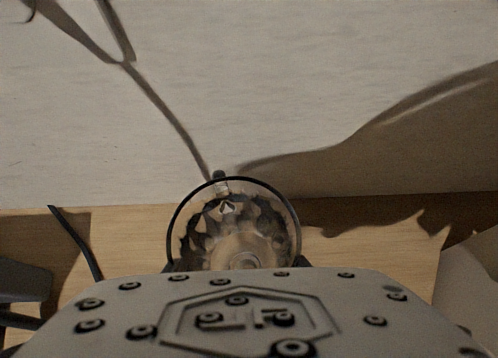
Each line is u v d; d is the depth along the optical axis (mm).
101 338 75
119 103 181
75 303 98
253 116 195
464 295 232
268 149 230
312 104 186
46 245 311
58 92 172
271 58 154
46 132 205
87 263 303
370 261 293
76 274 300
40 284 275
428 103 187
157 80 165
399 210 307
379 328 76
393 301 93
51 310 291
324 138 218
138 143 219
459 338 74
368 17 135
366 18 135
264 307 87
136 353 67
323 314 85
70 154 230
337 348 67
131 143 219
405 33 143
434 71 164
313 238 302
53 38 134
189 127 203
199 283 107
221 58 153
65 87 168
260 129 207
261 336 74
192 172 260
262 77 165
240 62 156
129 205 320
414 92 178
